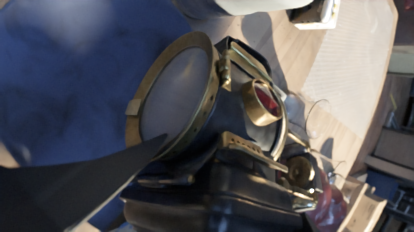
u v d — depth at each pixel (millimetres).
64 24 178
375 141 2167
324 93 361
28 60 151
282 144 96
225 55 88
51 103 155
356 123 421
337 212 199
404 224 1472
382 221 1696
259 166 78
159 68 127
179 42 127
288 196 62
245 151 60
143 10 224
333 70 383
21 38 150
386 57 555
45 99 153
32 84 148
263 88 97
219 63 87
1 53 134
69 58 175
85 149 162
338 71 393
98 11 199
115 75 197
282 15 328
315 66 355
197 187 51
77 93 173
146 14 225
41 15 165
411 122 2803
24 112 136
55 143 146
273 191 59
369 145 2057
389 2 623
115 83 196
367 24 492
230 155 72
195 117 64
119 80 198
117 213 154
